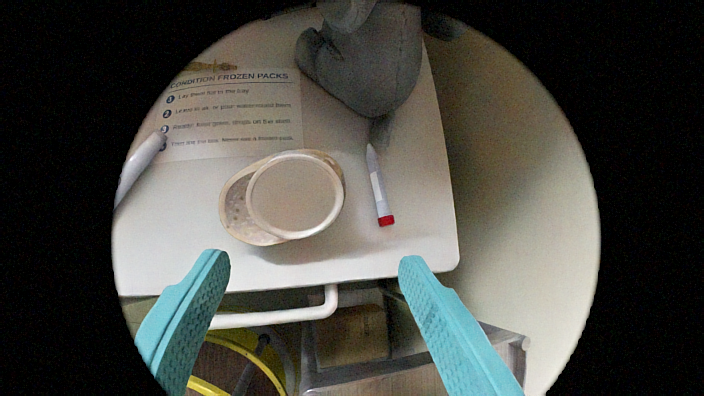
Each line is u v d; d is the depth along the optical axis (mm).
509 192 382
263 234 229
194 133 241
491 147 412
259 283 248
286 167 176
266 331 825
